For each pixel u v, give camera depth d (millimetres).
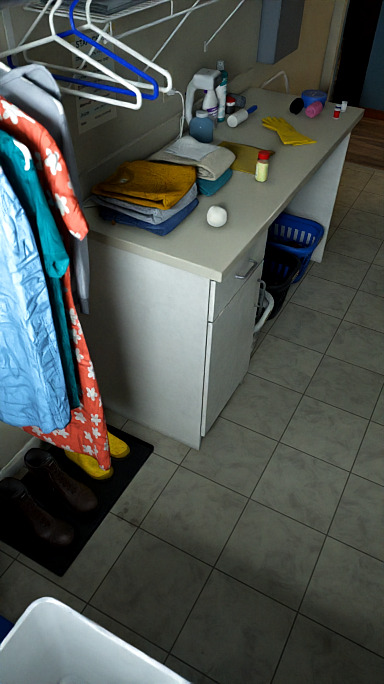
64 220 1015
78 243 1143
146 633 1684
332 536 1942
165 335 1867
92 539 1906
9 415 1306
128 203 1688
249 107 2590
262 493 2063
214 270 1583
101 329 2024
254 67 2811
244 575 1828
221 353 1935
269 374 2533
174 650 1651
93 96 1150
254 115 2514
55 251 970
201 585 1799
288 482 2102
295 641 1680
